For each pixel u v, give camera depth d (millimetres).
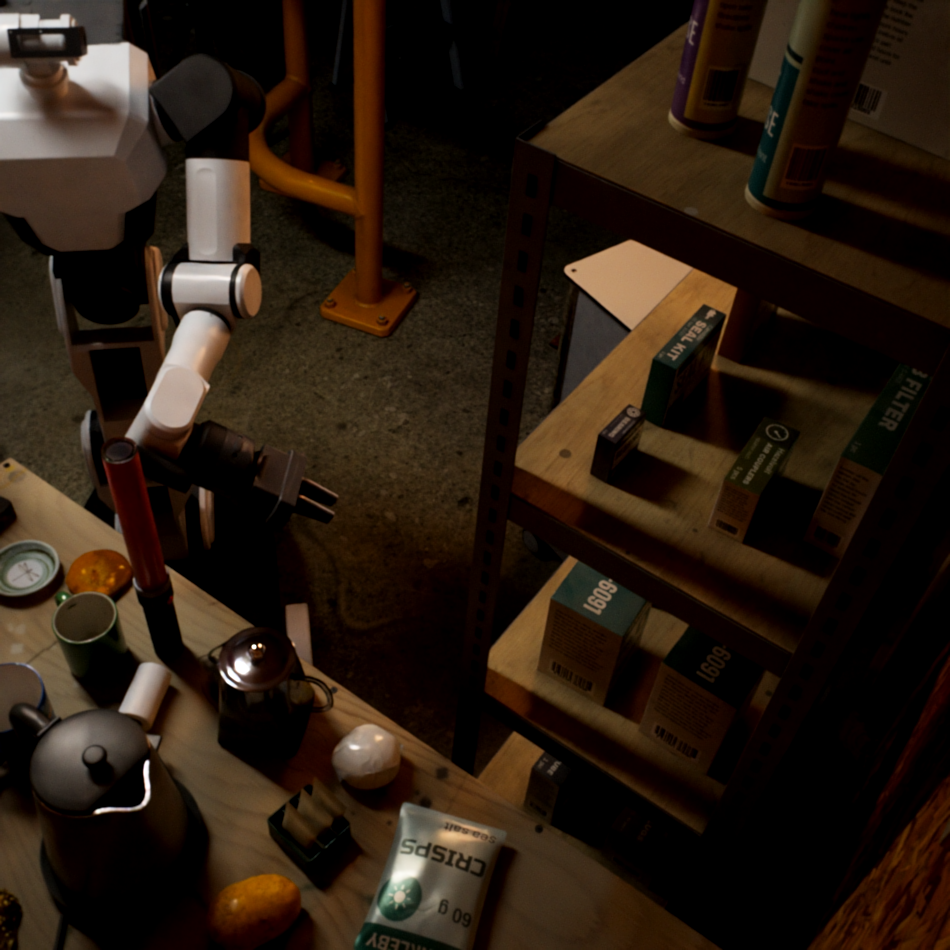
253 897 1198
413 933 1219
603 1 4910
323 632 2575
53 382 3064
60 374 3087
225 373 3137
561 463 1198
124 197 1581
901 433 1079
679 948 1262
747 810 1249
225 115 1532
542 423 1237
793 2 911
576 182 868
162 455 1445
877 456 1055
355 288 3382
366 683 2491
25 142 1484
